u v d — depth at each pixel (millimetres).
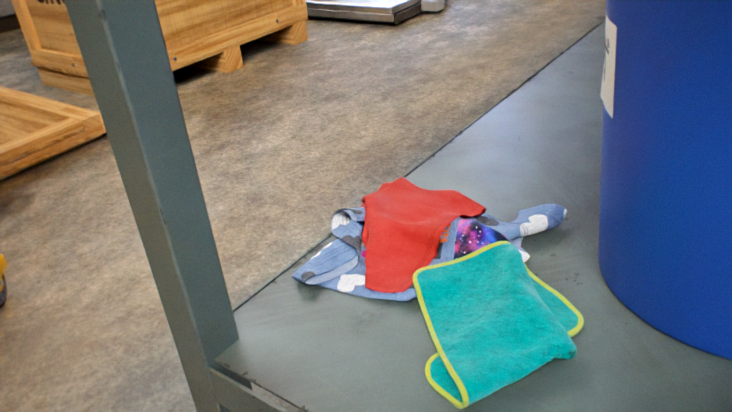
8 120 1643
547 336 483
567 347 473
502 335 493
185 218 464
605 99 500
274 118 1627
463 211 661
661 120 423
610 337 505
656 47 406
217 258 501
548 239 634
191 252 477
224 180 1334
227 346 536
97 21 379
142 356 871
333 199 1215
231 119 1650
